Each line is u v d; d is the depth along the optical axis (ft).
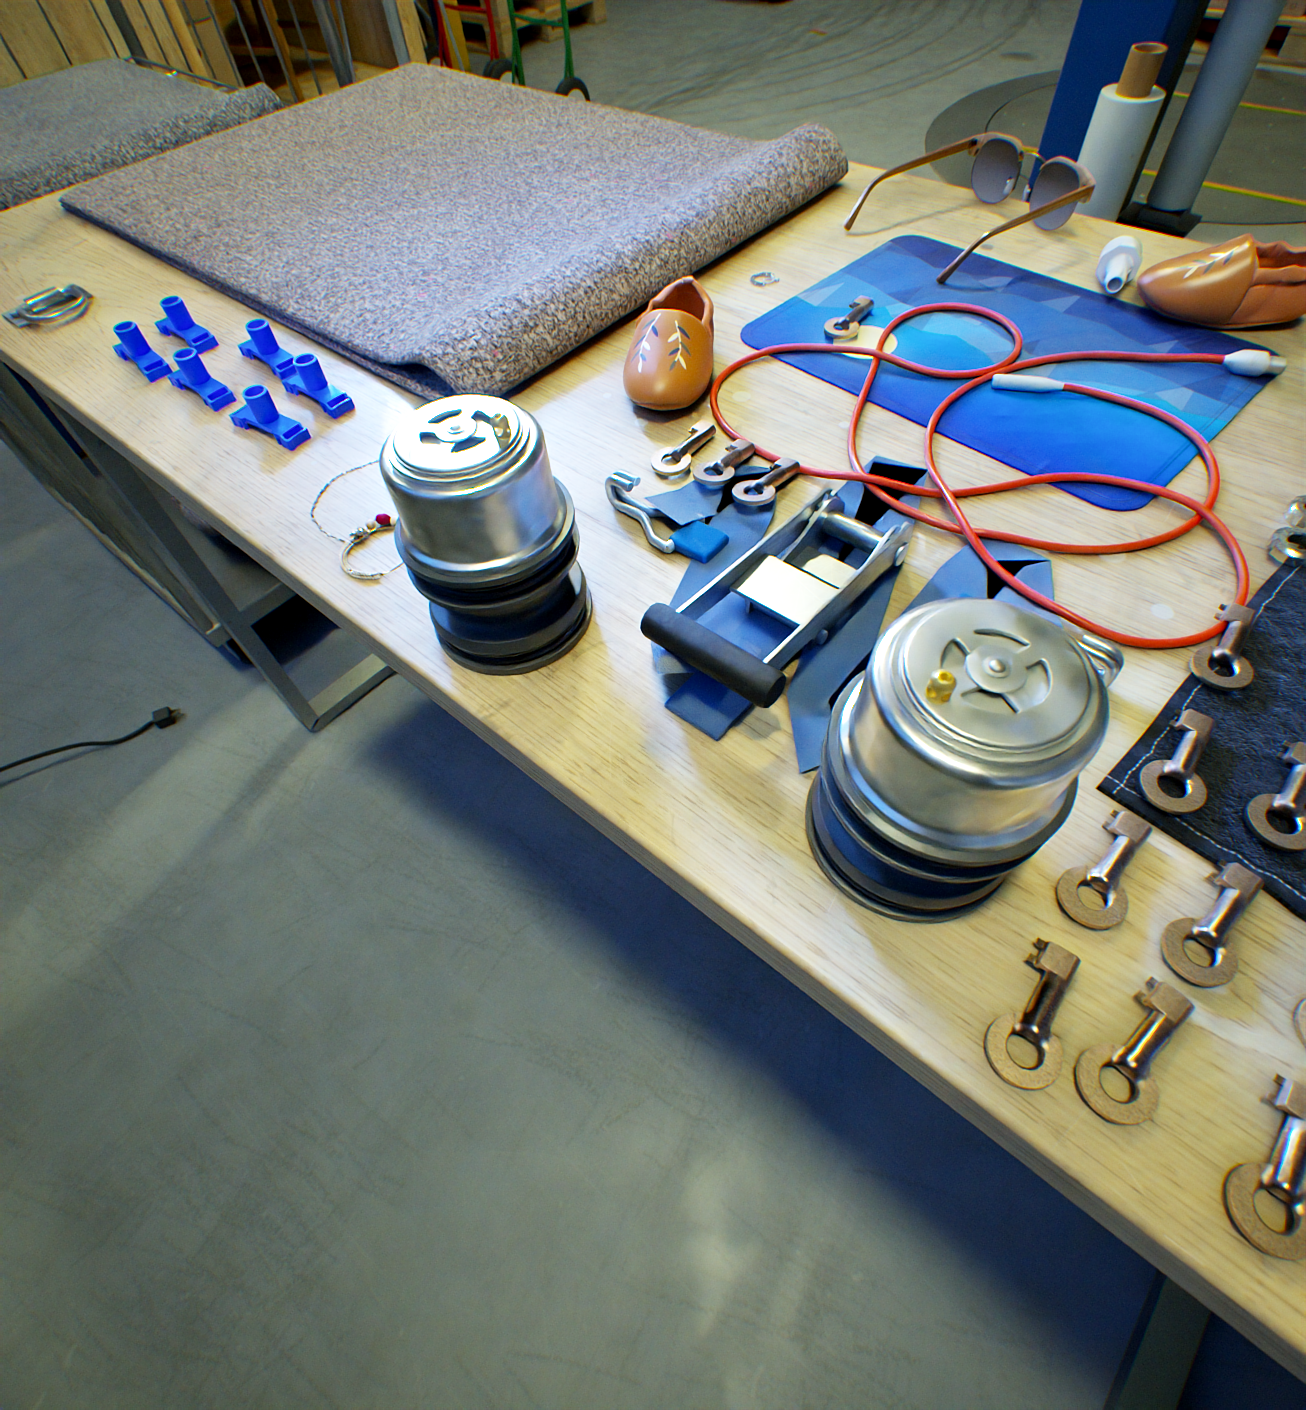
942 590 1.373
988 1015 0.957
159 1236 3.312
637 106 11.440
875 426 1.688
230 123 3.686
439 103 2.968
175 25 8.970
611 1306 3.082
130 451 1.826
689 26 13.762
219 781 4.701
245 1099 3.619
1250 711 1.183
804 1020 3.683
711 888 1.077
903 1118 3.415
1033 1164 0.915
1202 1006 0.948
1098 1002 0.958
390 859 4.319
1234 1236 0.813
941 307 1.934
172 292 2.281
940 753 0.750
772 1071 3.559
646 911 4.052
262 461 1.746
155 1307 3.165
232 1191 3.397
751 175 2.218
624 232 2.012
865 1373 2.918
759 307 2.024
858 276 2.079
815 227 2.283
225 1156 3.481
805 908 1.052
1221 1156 0.855
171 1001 3.915
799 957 1.013
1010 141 2.179
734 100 11.342
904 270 2.083
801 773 1.178
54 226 2.634
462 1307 3.107
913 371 1.776
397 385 1.903
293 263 2.187
